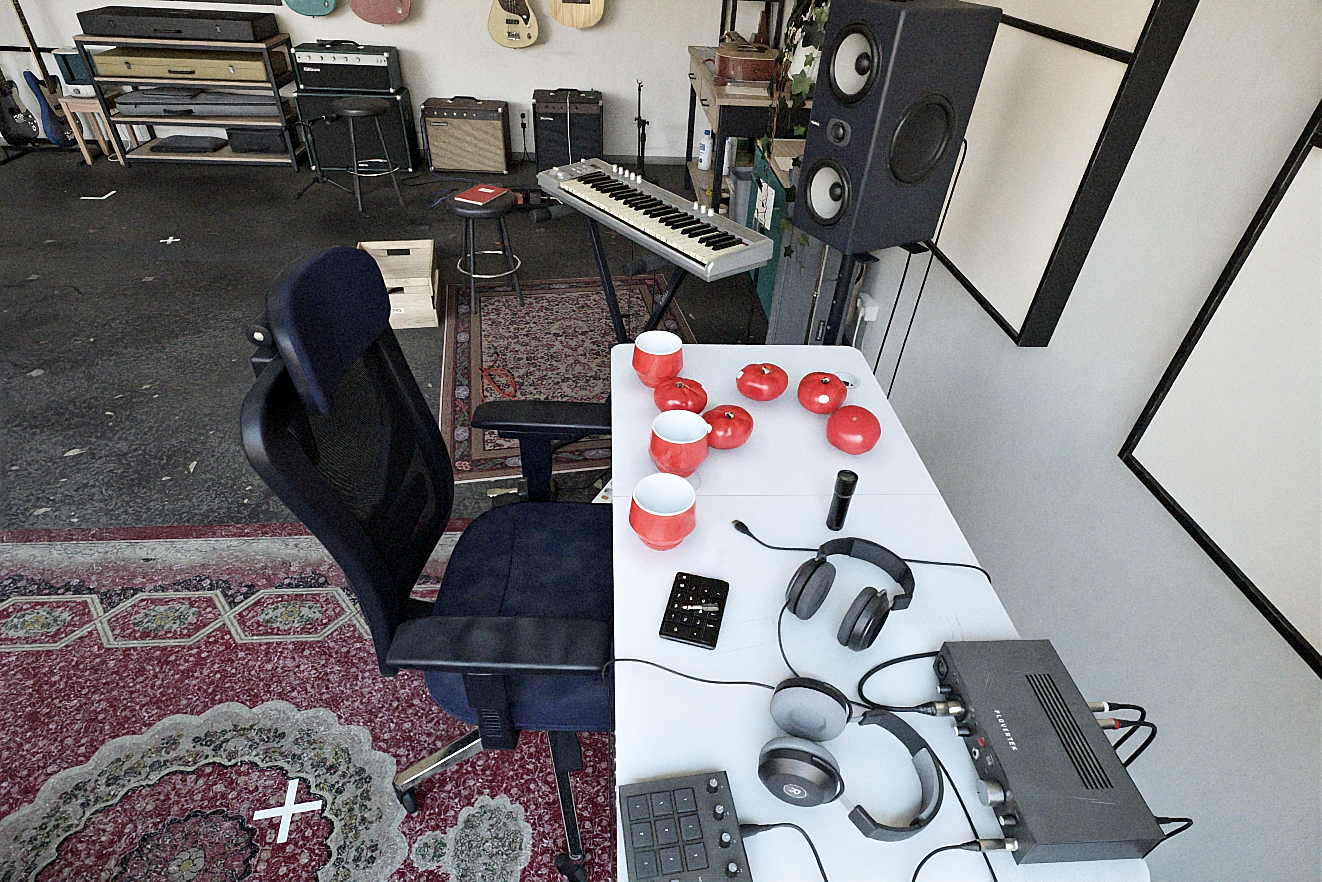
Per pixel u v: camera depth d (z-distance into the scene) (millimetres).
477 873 1493
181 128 5157
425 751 1698
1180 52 1408
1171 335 1432
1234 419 1208
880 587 1108
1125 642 1560
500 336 3283
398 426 1329
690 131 4825
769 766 800
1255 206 1246
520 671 1015
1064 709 883
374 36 4873
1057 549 1794
